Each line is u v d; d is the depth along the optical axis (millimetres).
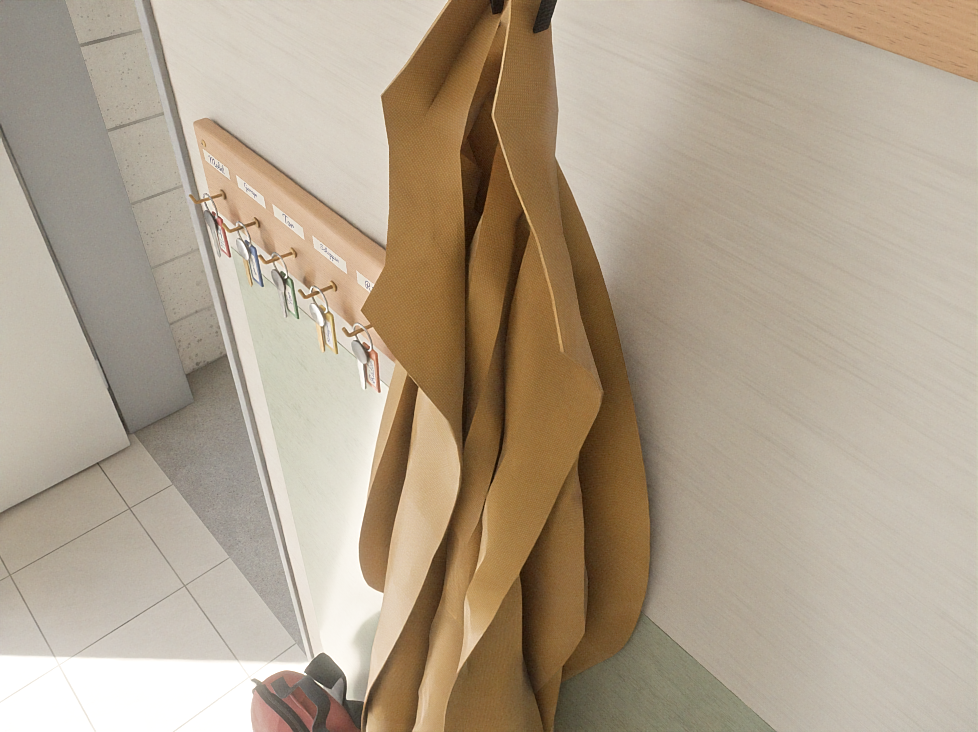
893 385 353
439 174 381
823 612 454
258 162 731
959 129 286
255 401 1148
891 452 370
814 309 366
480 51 353
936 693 418
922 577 390
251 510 2080
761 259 376
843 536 416
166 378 2231
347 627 1359
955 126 286
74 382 1977
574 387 428
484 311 406
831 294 356
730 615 522
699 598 540
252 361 1069
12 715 1687
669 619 581
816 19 286
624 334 474
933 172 299
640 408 494
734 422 438
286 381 995
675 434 481
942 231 307
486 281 397
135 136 1925
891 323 340
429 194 385
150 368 2175
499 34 342
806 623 470
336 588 1291
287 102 659
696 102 363
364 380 704
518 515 464
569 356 369
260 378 1077
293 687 1267
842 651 457
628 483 498
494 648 567
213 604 1885
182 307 2288
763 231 368
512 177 342
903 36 267
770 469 434
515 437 437
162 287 2206
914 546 385
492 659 576
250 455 2212
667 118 379
